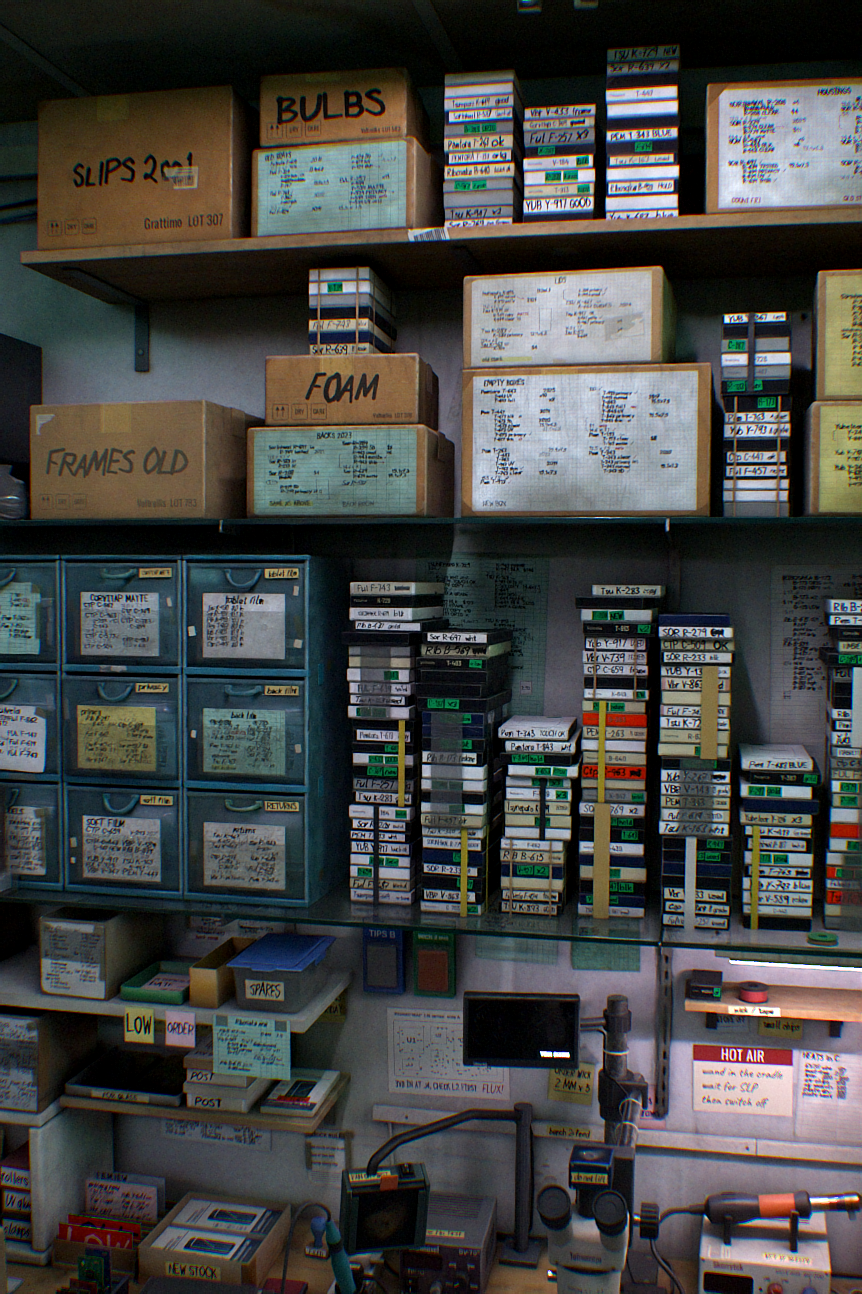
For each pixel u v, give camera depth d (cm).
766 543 192.6
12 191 215.9
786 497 168.2
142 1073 206.0
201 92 179.4
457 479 202.2
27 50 184.7
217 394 209.9
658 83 167.9
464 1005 189.0
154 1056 212.3
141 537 214.1
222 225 179.8
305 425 180.4
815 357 169.2
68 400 215.6
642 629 177.1
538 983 203.6
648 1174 201.4
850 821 172.8
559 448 170.7
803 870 173.1
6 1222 199.3
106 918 207.2
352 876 188.4
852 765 172.3
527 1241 201.2
